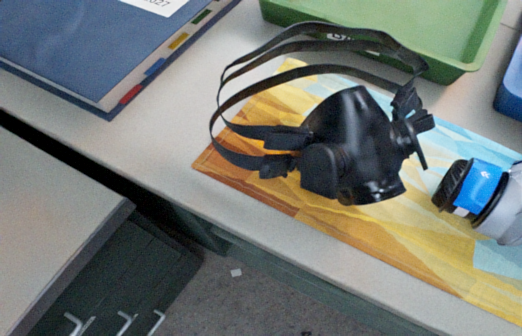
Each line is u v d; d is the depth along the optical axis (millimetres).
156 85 476
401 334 1146
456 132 444
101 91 408
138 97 468
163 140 442
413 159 429
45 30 451
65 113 459
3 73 489
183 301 1269
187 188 416
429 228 394
